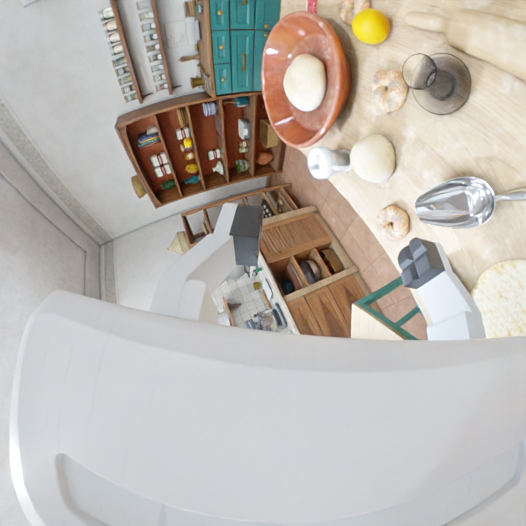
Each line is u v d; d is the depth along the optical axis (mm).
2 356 574
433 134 211
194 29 756
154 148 1677
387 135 301
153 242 2476
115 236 2459
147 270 2302
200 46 872
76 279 1733
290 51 352
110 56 690
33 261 1104
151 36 664
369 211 454
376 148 301
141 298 2148
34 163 997
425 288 66
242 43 821
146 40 679
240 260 70
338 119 397
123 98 1074
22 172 933
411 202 325
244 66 983
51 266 1350
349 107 345
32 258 1096
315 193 1938
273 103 520
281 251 1775
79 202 1697
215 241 56
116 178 1747
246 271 2117
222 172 2121
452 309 55
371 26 133
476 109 118
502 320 179
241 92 1317
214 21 612
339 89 267
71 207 1677
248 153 2094
